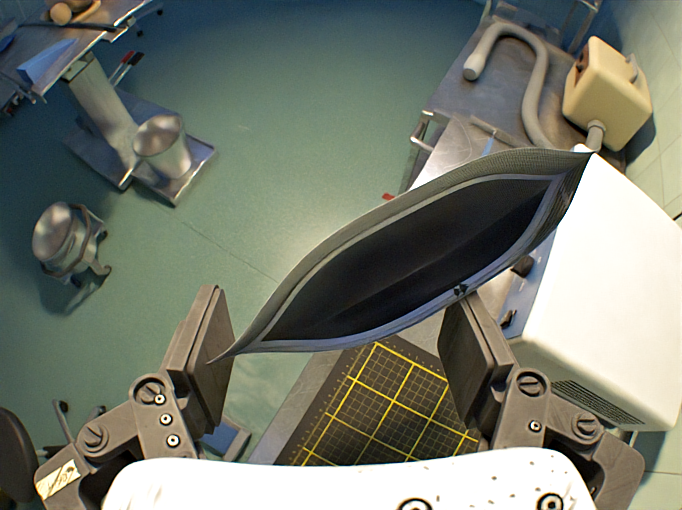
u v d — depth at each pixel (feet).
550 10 6.043
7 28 3.861
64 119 5.469
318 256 0.351
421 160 4.232
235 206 4.685
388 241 0.541
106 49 6.368
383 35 6.187
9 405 3.368
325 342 0.365
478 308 0.336
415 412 1.223
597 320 0.963
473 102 2.841
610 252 1.054
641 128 2.527
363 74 5.683
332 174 4.890
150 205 4.682
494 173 0.393
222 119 5.262
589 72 2.216
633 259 1.047
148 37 6.387
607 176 1.182
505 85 2.972
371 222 0.360
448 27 6.459
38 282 4.180
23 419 3.334
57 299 4.105
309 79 5.609
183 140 4.265
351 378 1.267
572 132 2.806
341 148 5.057
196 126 5.216
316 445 1.172
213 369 0.318
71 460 0.185
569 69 3.229
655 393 0.855
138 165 4.714
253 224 4.594
